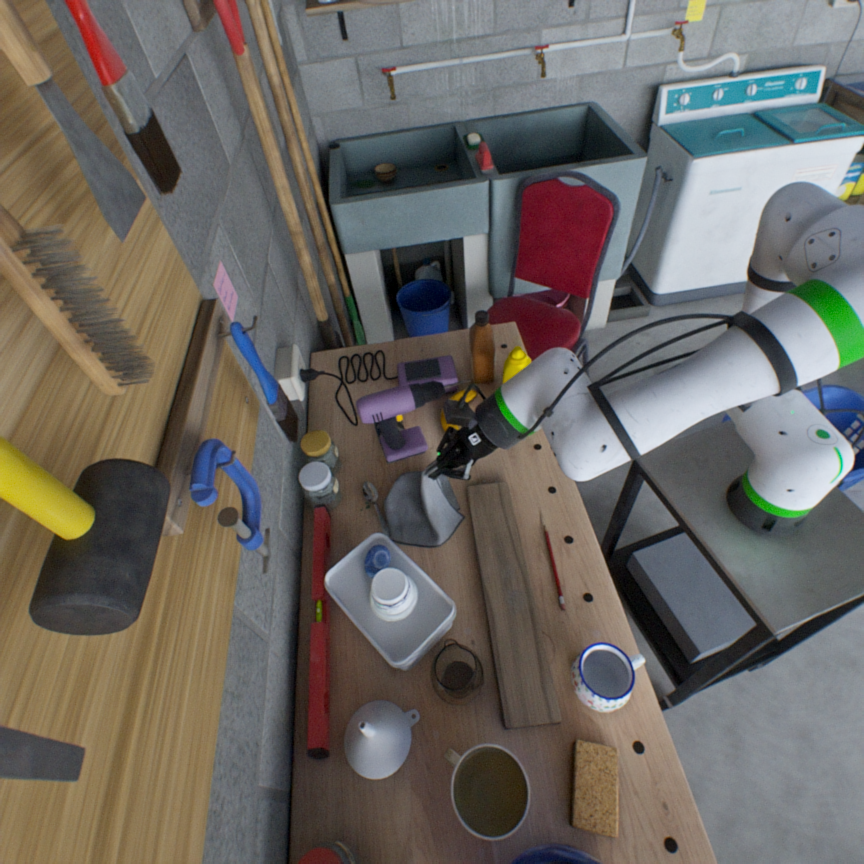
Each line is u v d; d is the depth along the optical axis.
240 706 0.669
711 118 2.365
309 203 1.496
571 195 1.855
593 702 0.770
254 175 1.163
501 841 0.723
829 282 0.639
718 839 1.358
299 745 0.822
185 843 0.450
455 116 2.373
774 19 2.229
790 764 1.447
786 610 0.968
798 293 0.658
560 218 1.922
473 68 2.234
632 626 1.726
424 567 0.997
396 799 0.765
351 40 2.100
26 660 0.317
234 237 0.949
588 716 0.812
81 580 0.278
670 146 2.289
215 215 0.872
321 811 0.764
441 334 1.443
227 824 0.586
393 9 2.040
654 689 1.600
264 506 0.878
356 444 1.212
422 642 0.839
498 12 2.092
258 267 1.075
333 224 2.503
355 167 2.442
